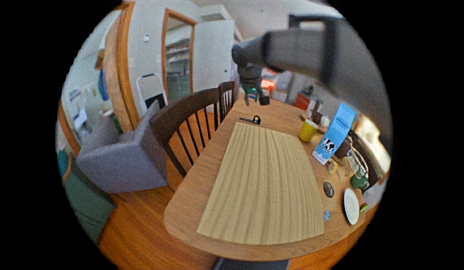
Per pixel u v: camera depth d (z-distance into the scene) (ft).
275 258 0.247
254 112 1.949
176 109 0.950
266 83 15.560
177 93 7.905
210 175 0.797
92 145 0.883
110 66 1.504
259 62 0.444
